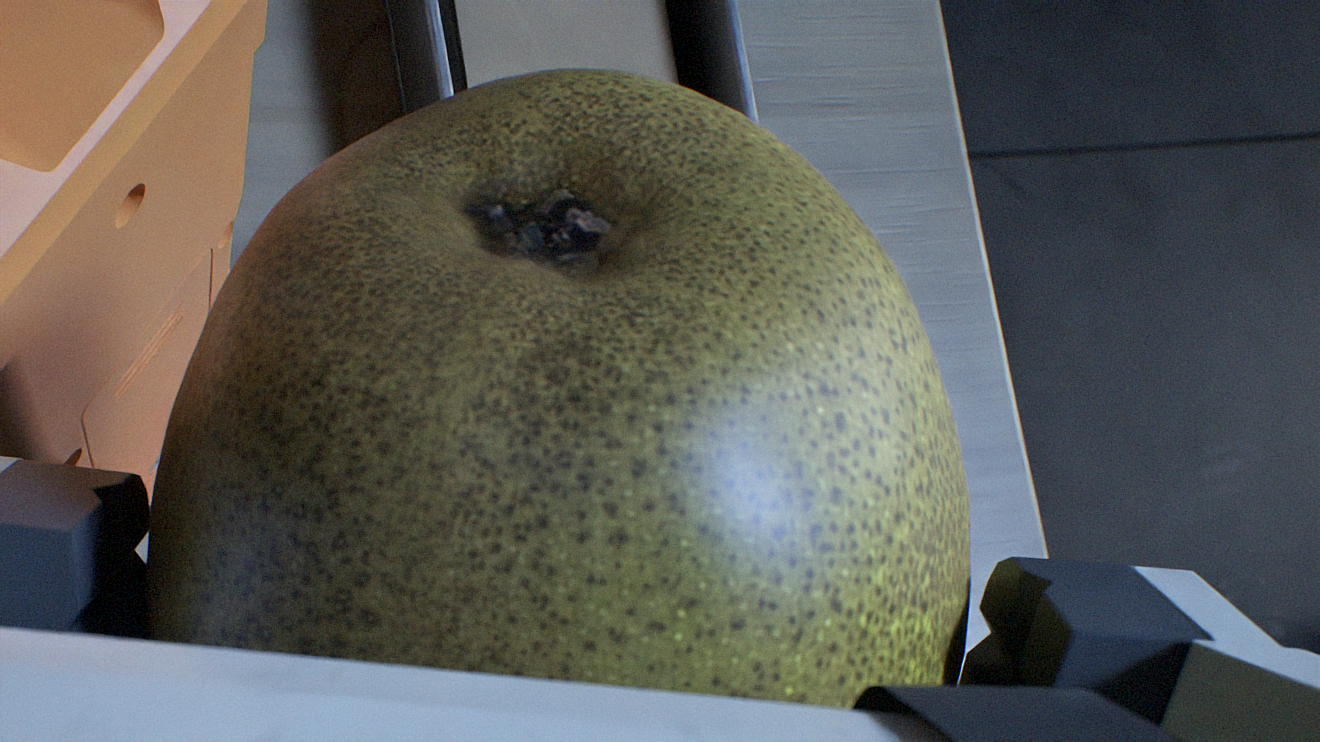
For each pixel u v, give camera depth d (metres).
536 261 0.089
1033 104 1.324
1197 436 1.323
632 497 0.078
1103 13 1.366
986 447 0.300
